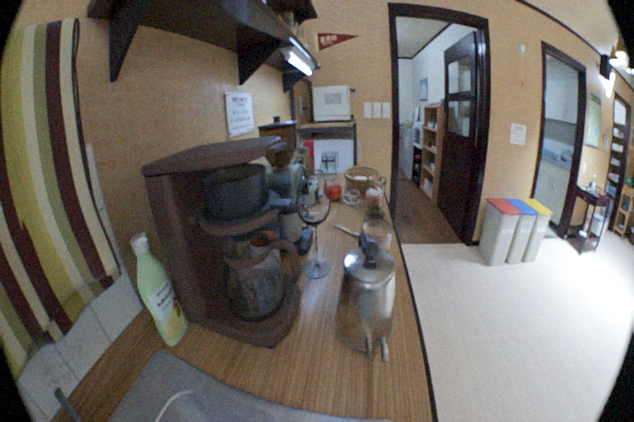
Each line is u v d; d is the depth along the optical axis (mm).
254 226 286
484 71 1370
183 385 248
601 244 1011
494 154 1563
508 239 1419
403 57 4291
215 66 553
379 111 1737
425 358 282
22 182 72
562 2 550
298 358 318
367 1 1444
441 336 1116
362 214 792
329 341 346
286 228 595
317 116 1397
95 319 199
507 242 1430
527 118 1334
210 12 333
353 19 1528
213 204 284
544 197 1970
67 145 129
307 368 301
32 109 71
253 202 299
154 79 340
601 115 802
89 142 209
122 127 278
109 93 237
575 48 786
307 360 314
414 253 1967
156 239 378
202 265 346
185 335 342
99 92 215
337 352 324
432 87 3189
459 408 687
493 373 761
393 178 1889
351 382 272
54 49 83
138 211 330
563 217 1477
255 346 330
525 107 1311
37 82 69
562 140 1759
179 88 422
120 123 272
